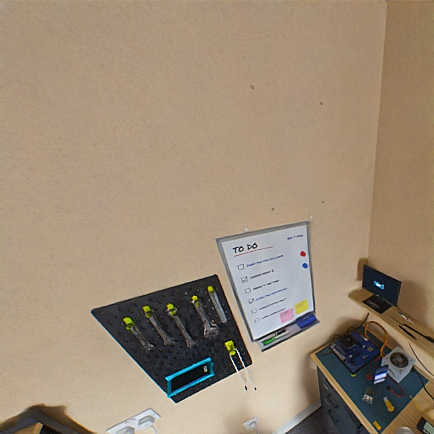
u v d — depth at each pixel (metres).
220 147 0.564
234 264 0.731
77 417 0.607
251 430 1.256
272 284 0.876
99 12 0.347
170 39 0.416
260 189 0.687
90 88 0.379
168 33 0.411
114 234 0.497
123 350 0.618
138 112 0.435
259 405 1.197
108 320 0.553
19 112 0.340
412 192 0.854
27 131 0.353
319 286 1.086
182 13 0.410
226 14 0.451
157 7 0.386
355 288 1.304
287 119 0.641
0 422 0.492
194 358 0.781
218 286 0.725
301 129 0.683
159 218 0.544
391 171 0.902
